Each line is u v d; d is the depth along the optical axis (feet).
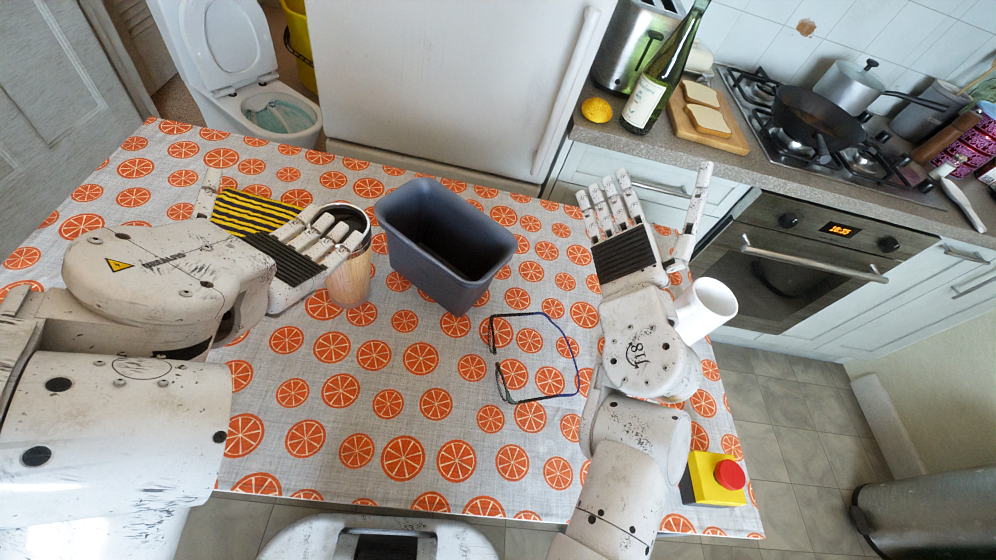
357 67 2.541
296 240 1.387
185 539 3.293
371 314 2.078
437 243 2.318
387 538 2.500
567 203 3.624
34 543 0.521
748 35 3.973
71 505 0.516
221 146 2.510
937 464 4.828
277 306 1.093
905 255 3.648
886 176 3.303
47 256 1.863
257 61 4.897
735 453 2.091
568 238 2.740
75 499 0.515
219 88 4.742
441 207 2.131
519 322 2.257
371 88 2.652
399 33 2.357
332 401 1.788
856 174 3.293
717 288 2.280
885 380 5.580
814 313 4.535
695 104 3.241
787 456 5.046
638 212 1.606
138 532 0.596
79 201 2.066
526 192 3.311
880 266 3.798
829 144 3.063
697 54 3.720
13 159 3.851
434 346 2.055
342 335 1.977
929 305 4.510
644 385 1.216
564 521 1.720
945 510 3.940
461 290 1.908
